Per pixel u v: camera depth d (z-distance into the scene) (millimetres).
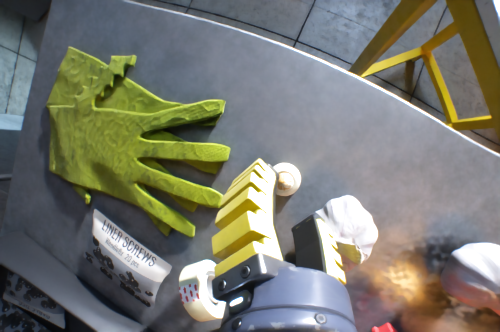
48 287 224
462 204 184
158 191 227
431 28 911
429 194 188
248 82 203
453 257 170
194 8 1072
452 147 181
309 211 207
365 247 160
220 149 207
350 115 193
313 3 990
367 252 163
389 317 205
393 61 839
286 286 70
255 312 64
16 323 267
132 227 237
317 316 60
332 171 200
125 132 218
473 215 183
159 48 213
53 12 229
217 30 203
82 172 233
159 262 223
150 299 228
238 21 1052
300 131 201
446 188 185
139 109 217
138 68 218
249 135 208
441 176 185
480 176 179
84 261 256
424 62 842
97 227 227
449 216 187
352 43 982
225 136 211
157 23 210
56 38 232
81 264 258
